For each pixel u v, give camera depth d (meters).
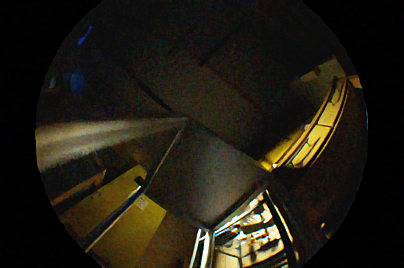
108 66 2.615
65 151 0.069
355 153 0.302
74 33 0.834
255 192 0.532
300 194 0.406
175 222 1.489
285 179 0.461
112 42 2.490
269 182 0.474
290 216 0.253
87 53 2.701
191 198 0.629
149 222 0.836
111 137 0.142
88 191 0.704
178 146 0.592
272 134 1.542
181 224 1.521
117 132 0.157
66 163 0.490
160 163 0.583
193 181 0.610
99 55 2.620
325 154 0.363
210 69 2.264
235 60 2.183
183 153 0.594
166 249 1.005
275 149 1.229
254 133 2.351
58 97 0.766
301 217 0.213
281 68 2.049
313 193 0.394
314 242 0.098
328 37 0.490
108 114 0.141
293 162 0.488
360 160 0.256
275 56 1.958
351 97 0.274
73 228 0.241
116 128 0.143
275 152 1.190
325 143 0.366
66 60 2.011
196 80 2.362
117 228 0.582
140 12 2.218
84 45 2.484
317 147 0.389
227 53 2.181
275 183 0.432
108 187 0.815
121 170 1.561
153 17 2.219
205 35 2.171
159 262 0.775
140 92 2.574
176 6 2.086
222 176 0.583
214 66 2.266
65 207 0.365
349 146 0.319
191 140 0.578
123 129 0.170
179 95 2.457
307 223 0.177
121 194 0.868
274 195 0.464
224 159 0.569
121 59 2.526
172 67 2.386
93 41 2.440
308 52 0.916
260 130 2.324
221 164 0.574
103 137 0.127
